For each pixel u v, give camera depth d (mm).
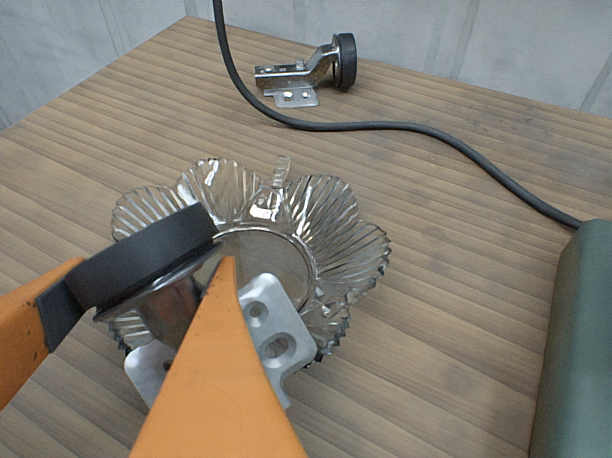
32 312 114
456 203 308
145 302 120
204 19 500
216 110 382
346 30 462
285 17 485
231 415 73
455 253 279
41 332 118
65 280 119
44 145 349
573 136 359
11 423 210
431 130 354
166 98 394
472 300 256
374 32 450
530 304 255
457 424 211
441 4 405
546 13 370
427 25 421
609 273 218
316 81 393
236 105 387
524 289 261
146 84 409
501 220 298
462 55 427
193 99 393
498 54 410
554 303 245
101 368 228
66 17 651
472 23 402
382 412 214
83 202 308
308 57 443
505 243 285
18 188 317
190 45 459
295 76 387
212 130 363
